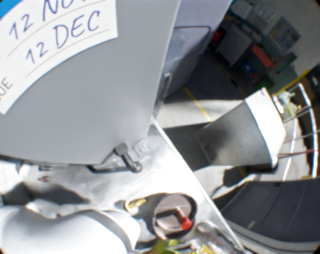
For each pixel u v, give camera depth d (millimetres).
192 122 1436
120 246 53
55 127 51
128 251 56
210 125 1026
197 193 285
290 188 497
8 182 104
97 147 127
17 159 75
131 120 122
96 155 152
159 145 315
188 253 206
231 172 1294
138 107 105
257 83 1995
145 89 84
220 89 1727
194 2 361
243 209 831
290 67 1016
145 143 311
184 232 233
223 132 893
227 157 940
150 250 203
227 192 1197
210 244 153
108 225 67
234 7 1202
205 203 276
